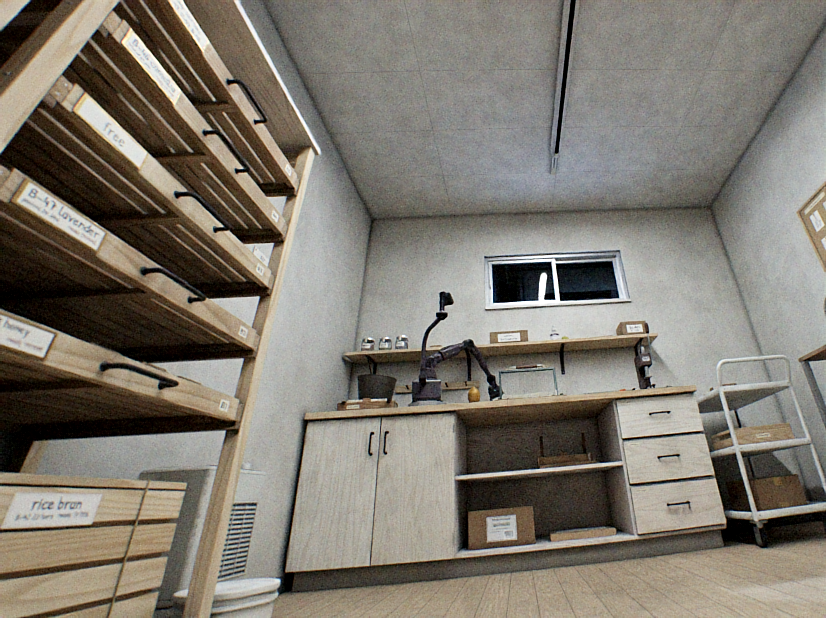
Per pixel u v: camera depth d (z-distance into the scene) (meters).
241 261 0.977
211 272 1.030
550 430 2.820
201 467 1.119
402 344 2.912
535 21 2.226
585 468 2.233
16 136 0.625
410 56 2.335
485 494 2.605
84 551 0.606
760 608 1.063
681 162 3.326
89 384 0.648
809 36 2.426
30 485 0.552
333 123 2.688
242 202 1.064
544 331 3.199
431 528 2.011
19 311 0.775
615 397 2.353
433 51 2.323
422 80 2.479
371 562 1.926
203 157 0.903
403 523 2.014
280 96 1.193
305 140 1.345
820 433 2.597
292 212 1.232
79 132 0.632
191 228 0.870
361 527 1.993
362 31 2.181
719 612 1.072
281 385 2.027
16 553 0.520
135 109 0.794
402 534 1.991
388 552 1.950
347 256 3.002
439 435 2.227
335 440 2.181
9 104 0.500
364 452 2.161
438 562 2.000
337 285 2.795
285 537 1.957
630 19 2.259
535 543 2.123
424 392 2.400
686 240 3.695
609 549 2.070
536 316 3.256
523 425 2.826
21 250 0.609
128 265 0.670
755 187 3.167
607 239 3.651
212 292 1.073
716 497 2.150
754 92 2.765
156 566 0.726
